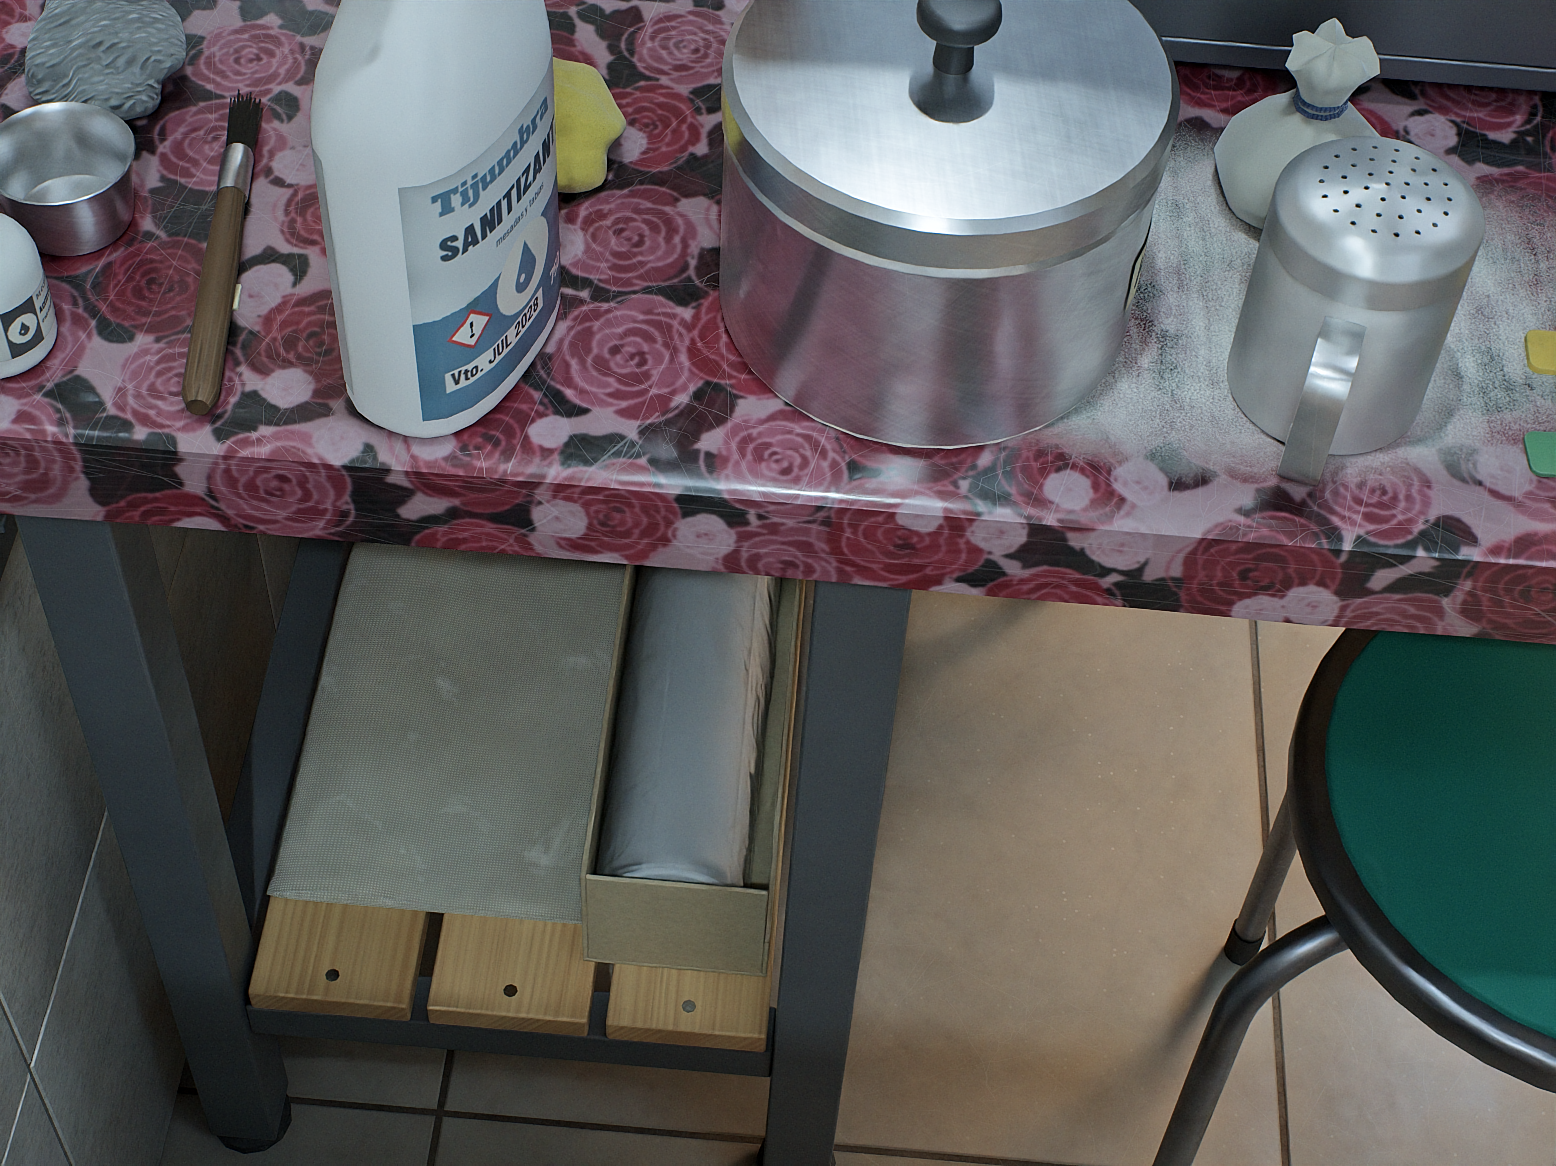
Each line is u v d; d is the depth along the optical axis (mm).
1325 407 783
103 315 862
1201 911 1590
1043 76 797
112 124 881
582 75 910
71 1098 1250
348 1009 1320
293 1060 1495
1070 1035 1530
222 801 1529
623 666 1410
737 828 1329
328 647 1453
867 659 1027
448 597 1475
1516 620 845
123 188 870
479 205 761
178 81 942
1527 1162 1489
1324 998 1554
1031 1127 1489
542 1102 1485
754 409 848
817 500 826
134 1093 1375
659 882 1266
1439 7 920
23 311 822
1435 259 780
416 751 1402
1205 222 918
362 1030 1338
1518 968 1053
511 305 811
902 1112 1492
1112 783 1650
